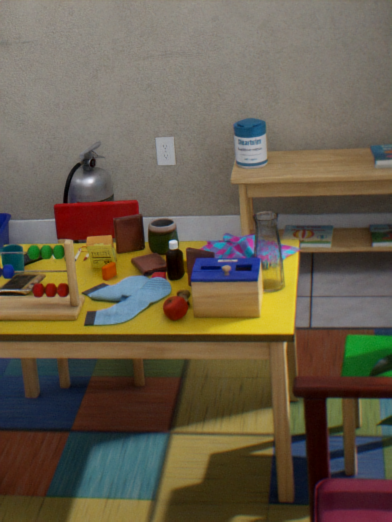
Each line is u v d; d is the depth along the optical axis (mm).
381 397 2305
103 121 4670
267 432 3393
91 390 3731
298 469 3202
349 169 4223
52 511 3135
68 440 3463
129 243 3479
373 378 2336
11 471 3338
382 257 4481
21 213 4863
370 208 4552
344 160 4321
